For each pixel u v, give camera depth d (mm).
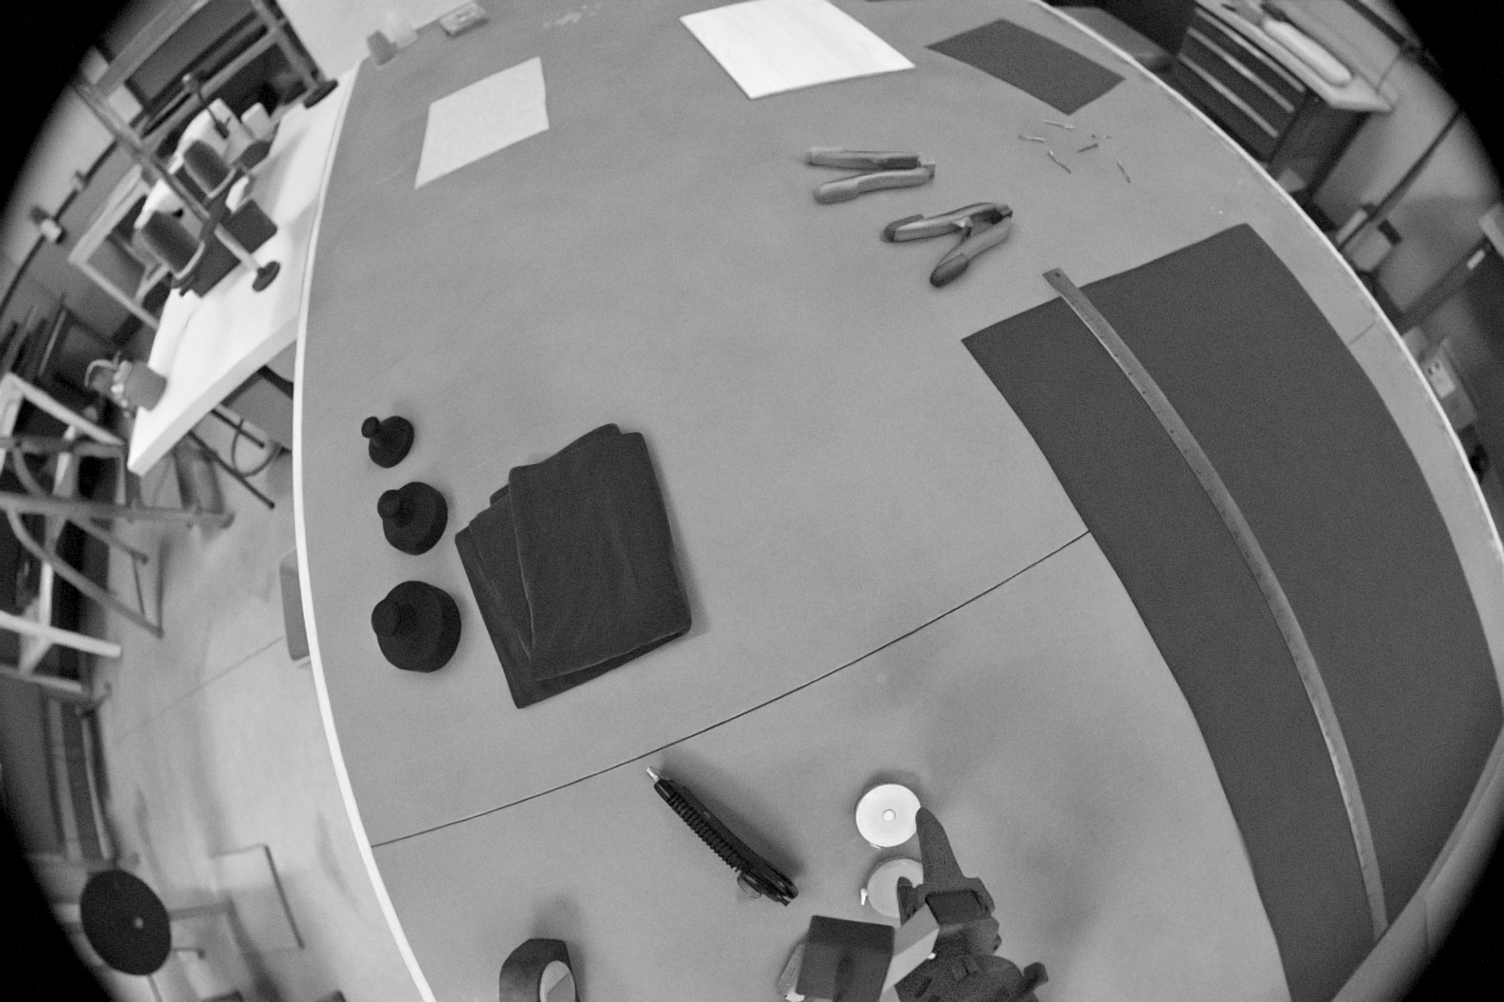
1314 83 774
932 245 562
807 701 425
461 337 579
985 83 679
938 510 465
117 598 1447
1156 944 316
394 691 451
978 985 202
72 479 902
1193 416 471
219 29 1171
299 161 855
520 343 565
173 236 435
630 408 523
